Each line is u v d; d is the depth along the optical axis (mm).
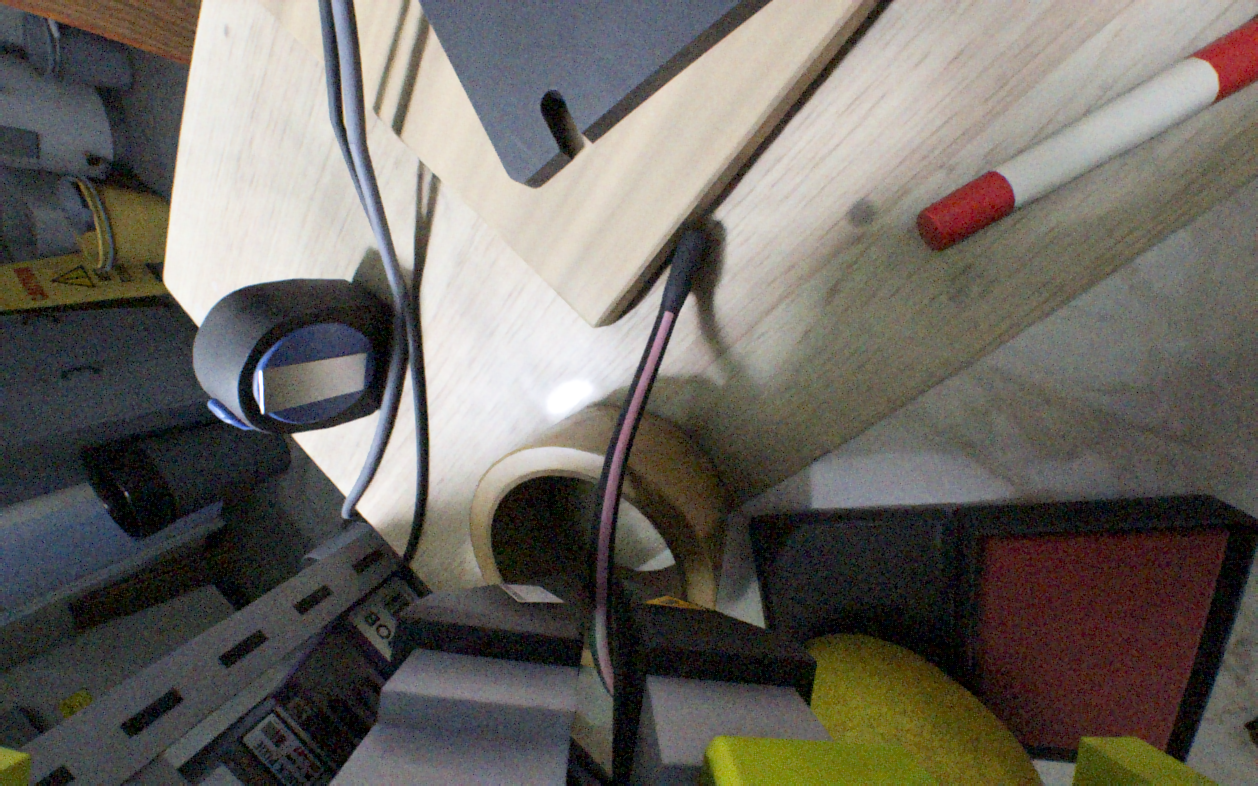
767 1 88
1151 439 103
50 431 1230
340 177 170
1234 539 94
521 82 106
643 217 116
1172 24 77
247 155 185
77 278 1528
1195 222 86
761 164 116
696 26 89
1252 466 96
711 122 102
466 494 210
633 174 113
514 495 147
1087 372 104
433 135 130
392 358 186
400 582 286
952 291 110
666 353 146
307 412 167
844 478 137
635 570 185
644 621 61
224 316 138
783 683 52
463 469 205
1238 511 91
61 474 1369
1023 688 125
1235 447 96
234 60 169
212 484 1557
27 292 1406
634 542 181
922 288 112
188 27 924
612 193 116
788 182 115
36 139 1322
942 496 128
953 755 97
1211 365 93
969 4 89
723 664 51
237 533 2409
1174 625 103
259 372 140
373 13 122
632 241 119
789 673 52
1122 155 88
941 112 98
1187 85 72
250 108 175
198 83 181
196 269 230
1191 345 93
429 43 119
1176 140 84
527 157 113
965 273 108
